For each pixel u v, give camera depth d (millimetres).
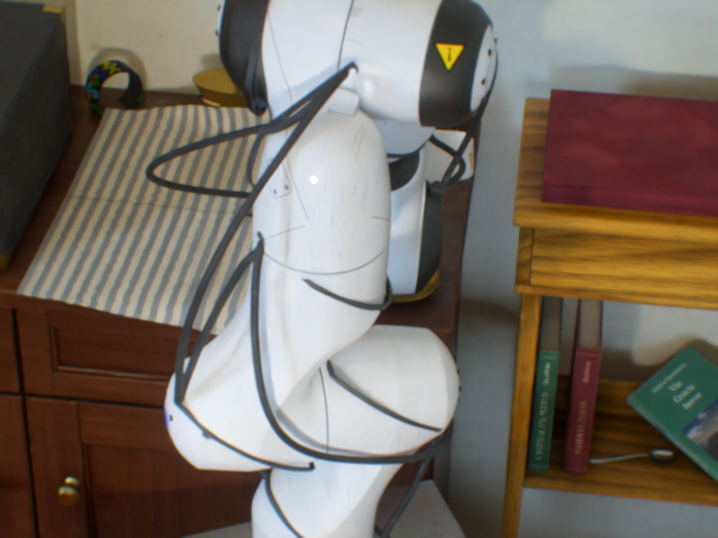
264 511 1643
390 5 1394
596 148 2057
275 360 1494
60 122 2158
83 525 2164
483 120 2290
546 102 2191
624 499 2611
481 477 2623
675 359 2386
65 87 2167
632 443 2368
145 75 2316
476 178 2339
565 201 2008
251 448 1542
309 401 1536
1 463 2125
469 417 2563
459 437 2586
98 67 2251
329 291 1439
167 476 2115
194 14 2258
